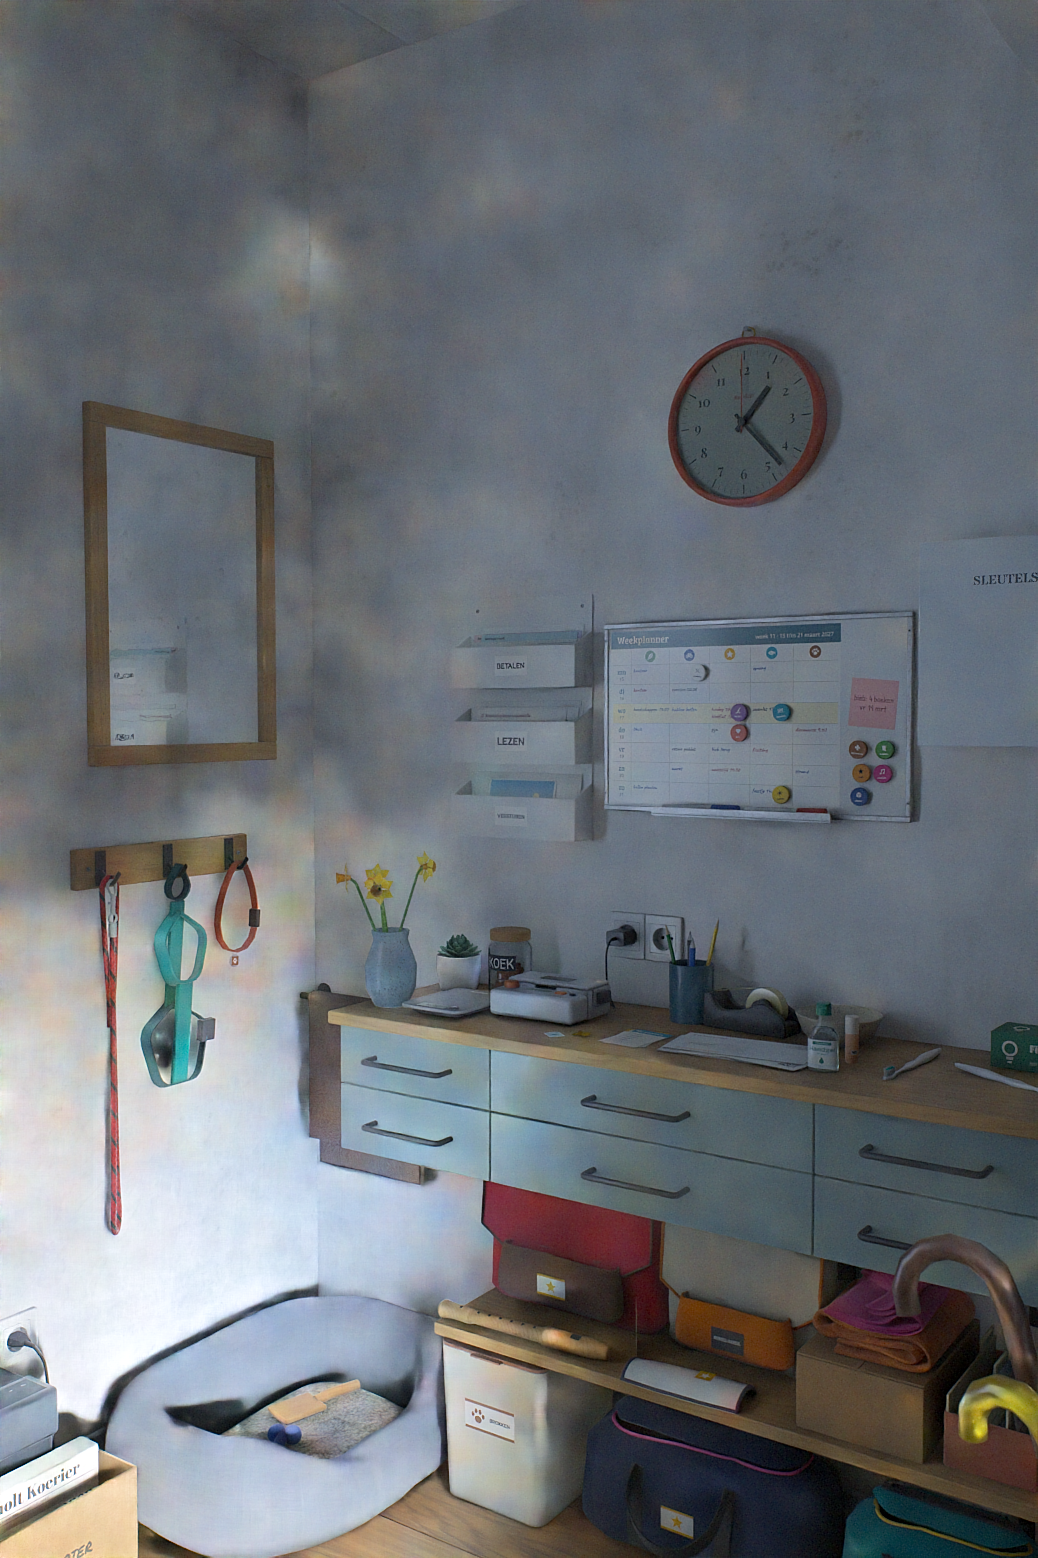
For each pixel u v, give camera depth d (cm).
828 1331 202.0
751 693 231.1
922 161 213.0
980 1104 183.1
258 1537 216.5
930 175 212.4
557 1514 233.3
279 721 280.1
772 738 229.3
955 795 213.9
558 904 255.8
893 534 217.8
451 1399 237.7
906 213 214.7
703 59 232.9
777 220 226.6
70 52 235.5
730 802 234.0
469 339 262.2
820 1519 206.8
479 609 262.7
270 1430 244.3
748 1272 218.1
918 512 215.4
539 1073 220.2
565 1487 234.7
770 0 225.9
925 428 214.3
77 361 238.2
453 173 262.8
